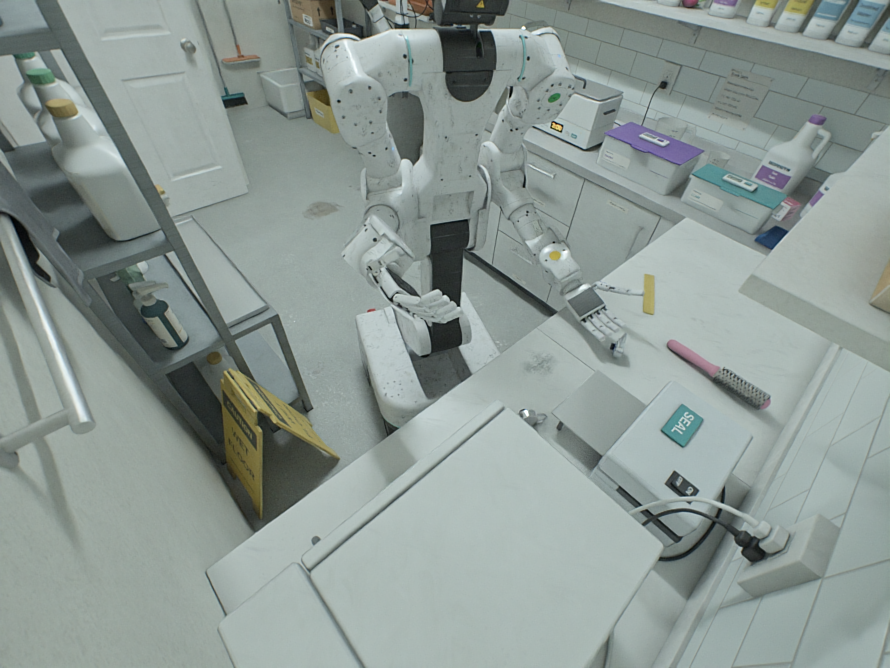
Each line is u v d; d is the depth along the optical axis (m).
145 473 0.674
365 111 0.791
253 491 1.467
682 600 0.667
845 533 0.451
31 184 1.149
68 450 0.458
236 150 2.899
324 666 0.374
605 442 0.793
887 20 1.253
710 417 0.763
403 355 1.624
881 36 1.269
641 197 1.587
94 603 0.332
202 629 0.503
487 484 0.500
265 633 0.386
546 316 2.374
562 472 0.517
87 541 0.379
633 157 1.603
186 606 0.500
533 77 0.868
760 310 1.174
